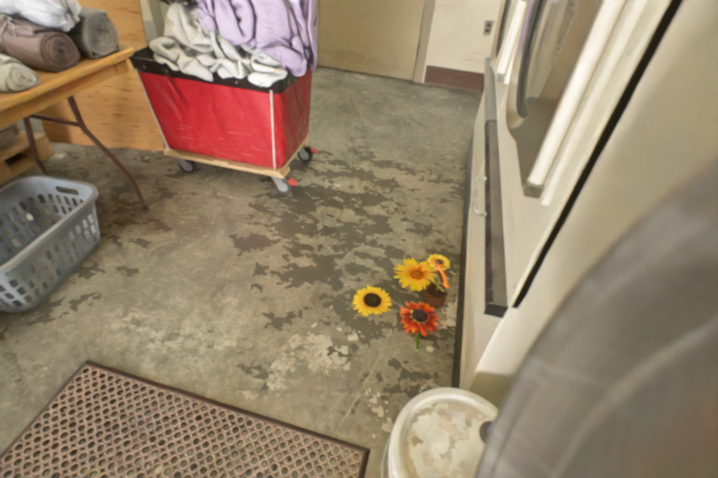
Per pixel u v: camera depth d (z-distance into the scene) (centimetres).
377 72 370.4
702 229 16.8
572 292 25.1
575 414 30.5
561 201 68.8
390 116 306.5
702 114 55.1
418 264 184.7
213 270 173.4
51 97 132.3
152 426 122.7
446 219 212.3
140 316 152.8
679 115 55.8
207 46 175.5
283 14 160.0
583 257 74.9
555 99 67.5
